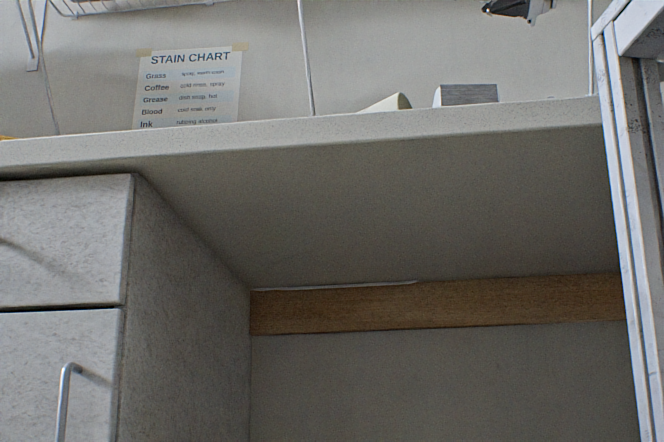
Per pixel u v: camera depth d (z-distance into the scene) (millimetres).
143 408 1021
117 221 1014
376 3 1765
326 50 1745
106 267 996
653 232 723
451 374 1489
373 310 1518
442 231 1273
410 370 1502
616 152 772
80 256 1006
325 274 1478
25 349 976
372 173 1066
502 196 1142
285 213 1196
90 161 1025
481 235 1291
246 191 1118
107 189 1031
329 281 1519
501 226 1254
